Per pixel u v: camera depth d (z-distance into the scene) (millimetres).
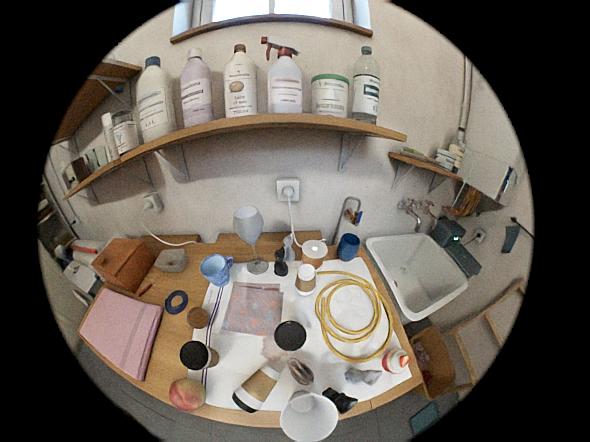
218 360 217
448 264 479
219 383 181
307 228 651
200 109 242
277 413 136
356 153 444
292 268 481
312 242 472
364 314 326
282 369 226
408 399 317
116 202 464
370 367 202
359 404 132
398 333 256
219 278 366
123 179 402
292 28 166
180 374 174
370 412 344
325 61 244
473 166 299
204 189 502
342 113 269
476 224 474
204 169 453
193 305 346
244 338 287
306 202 567
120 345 152
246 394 144
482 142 202
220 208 561
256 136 402
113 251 331
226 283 406
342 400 113
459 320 477
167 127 249
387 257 748
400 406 297
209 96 237
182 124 337
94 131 202
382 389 147
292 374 194
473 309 383
